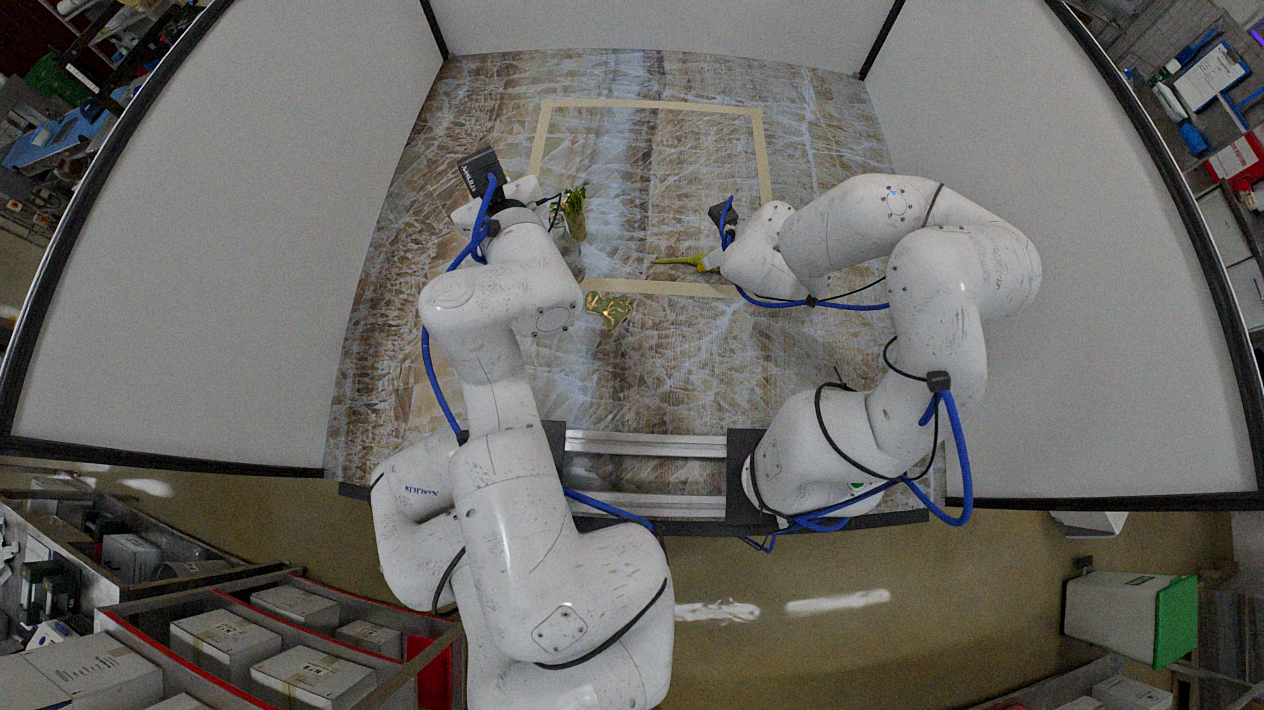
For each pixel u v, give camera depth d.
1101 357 0.421
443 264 0.908
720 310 0.885
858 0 0.893
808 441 0.362
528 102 1.070
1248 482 0.190
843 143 1.050
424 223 0.942
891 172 1.026
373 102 0.841
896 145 1.006
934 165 0.846
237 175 0.495
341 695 0.688
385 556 0.367
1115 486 0.368
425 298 0.339
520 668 0.270
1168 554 1.366
